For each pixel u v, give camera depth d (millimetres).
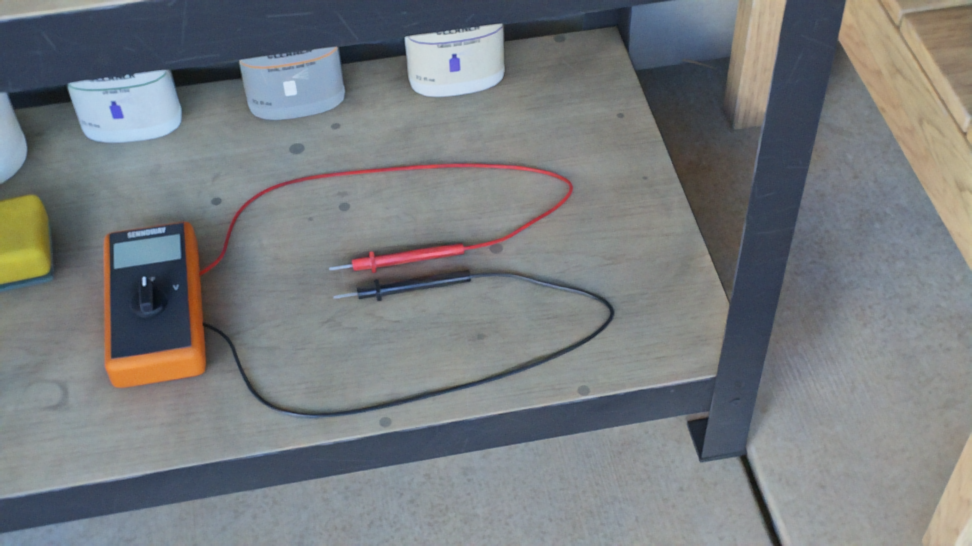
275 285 1123
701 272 1124
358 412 1034
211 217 1176
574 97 1270
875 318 1241
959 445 1149
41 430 1031
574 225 1162
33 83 712
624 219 1165
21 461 1013
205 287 1123
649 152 1219
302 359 1072
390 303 1108
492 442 1062
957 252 1293
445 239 1154
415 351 1075
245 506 1122
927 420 1166
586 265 1131
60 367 1071
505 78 1290
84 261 1145
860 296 1259
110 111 1209
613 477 1134
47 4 685
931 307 1249
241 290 1120
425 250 1132
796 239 1307
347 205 1183
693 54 1475
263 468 1028
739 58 1347
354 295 1114
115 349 1037
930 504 1111
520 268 1131
